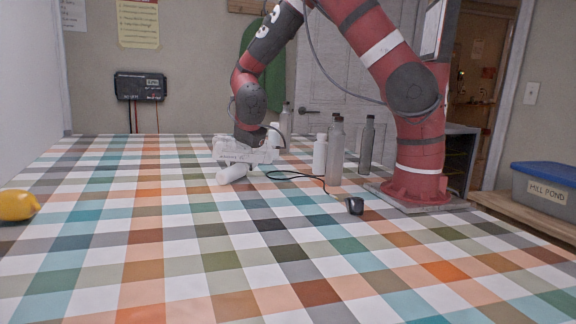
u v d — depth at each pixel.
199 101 2.493
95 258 0.679
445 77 1.000
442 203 1.039
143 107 2.388
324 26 2.493
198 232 0.808
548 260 0.778
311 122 2.655
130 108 2.330
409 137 1.050
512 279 0.694
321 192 1.123
